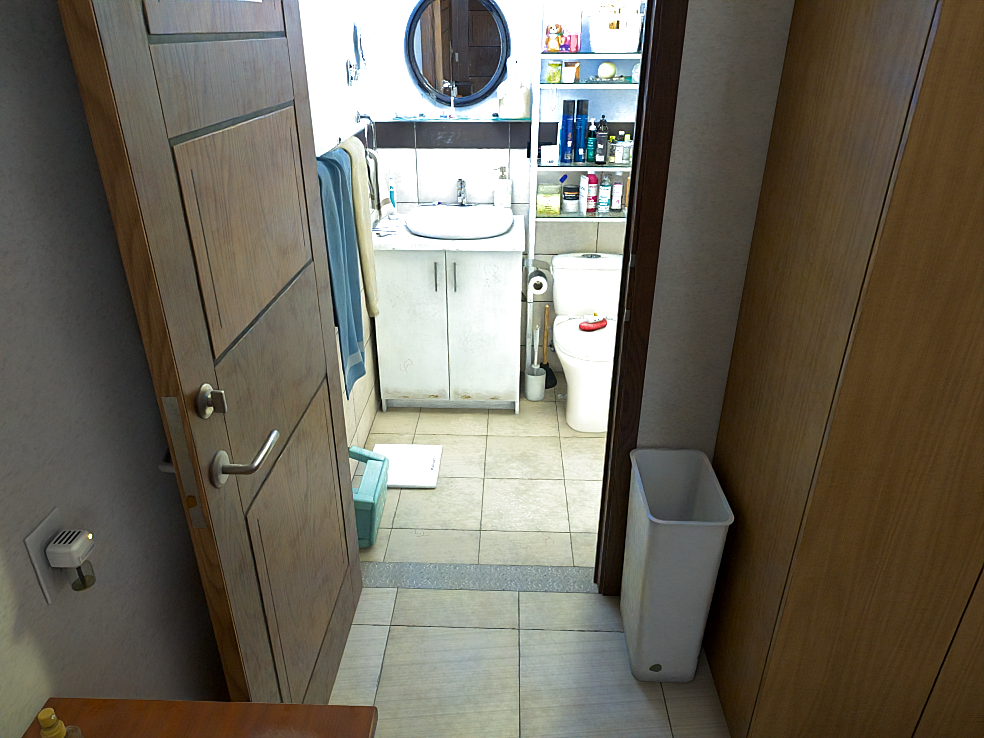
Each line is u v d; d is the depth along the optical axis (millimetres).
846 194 1226
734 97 1574
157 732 892
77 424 1024
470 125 3160
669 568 1757
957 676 1546
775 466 1529
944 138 1042
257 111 1298
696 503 1990
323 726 898
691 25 1512
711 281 1771
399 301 3044
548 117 3140
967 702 1581
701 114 1592
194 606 1417
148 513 1229
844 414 1259
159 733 891
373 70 3079
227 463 1171
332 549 1888
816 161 1349
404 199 3324
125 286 1145
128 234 917
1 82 865
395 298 3038
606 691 1931
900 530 1372
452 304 3041
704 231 1714
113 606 1126
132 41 880
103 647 1101
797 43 1451
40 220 938
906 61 1048
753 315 1681
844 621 1486
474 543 2480
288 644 1540
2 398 873
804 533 1384
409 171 3263
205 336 1098
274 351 1407
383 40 3023
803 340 1394
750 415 1691
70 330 1004
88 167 1042
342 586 2007
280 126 1413
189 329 1045
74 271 1012
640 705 1891
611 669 1996
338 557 1954
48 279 956
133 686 1191
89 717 912
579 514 2627
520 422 3235
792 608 1475
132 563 1180
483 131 3170
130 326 1162
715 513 1813
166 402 1032
